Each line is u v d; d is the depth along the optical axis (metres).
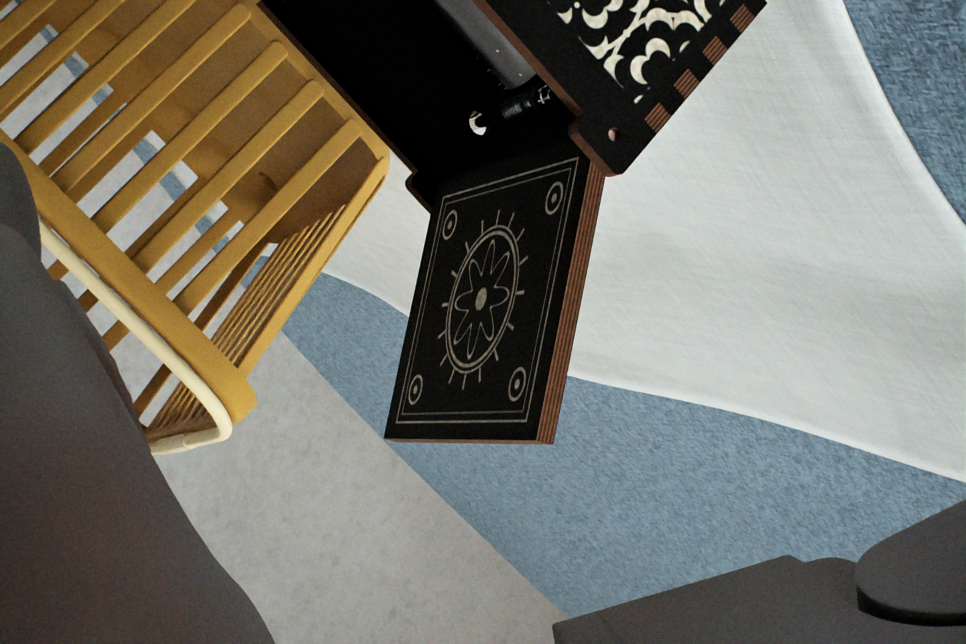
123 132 0.350
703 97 0.300
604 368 0.423
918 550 0.116
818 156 0.289
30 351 0.108
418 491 0.837
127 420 0.108
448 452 0.572
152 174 0.351
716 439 0.414
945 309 0.298
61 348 0.110
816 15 0.260
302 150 0.434
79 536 0.093
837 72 0.267
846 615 0.109
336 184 0.427
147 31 0.357
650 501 0.478
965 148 0.262
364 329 0.532
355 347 0.553
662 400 0.418
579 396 0.453
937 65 0.251
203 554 0.100
